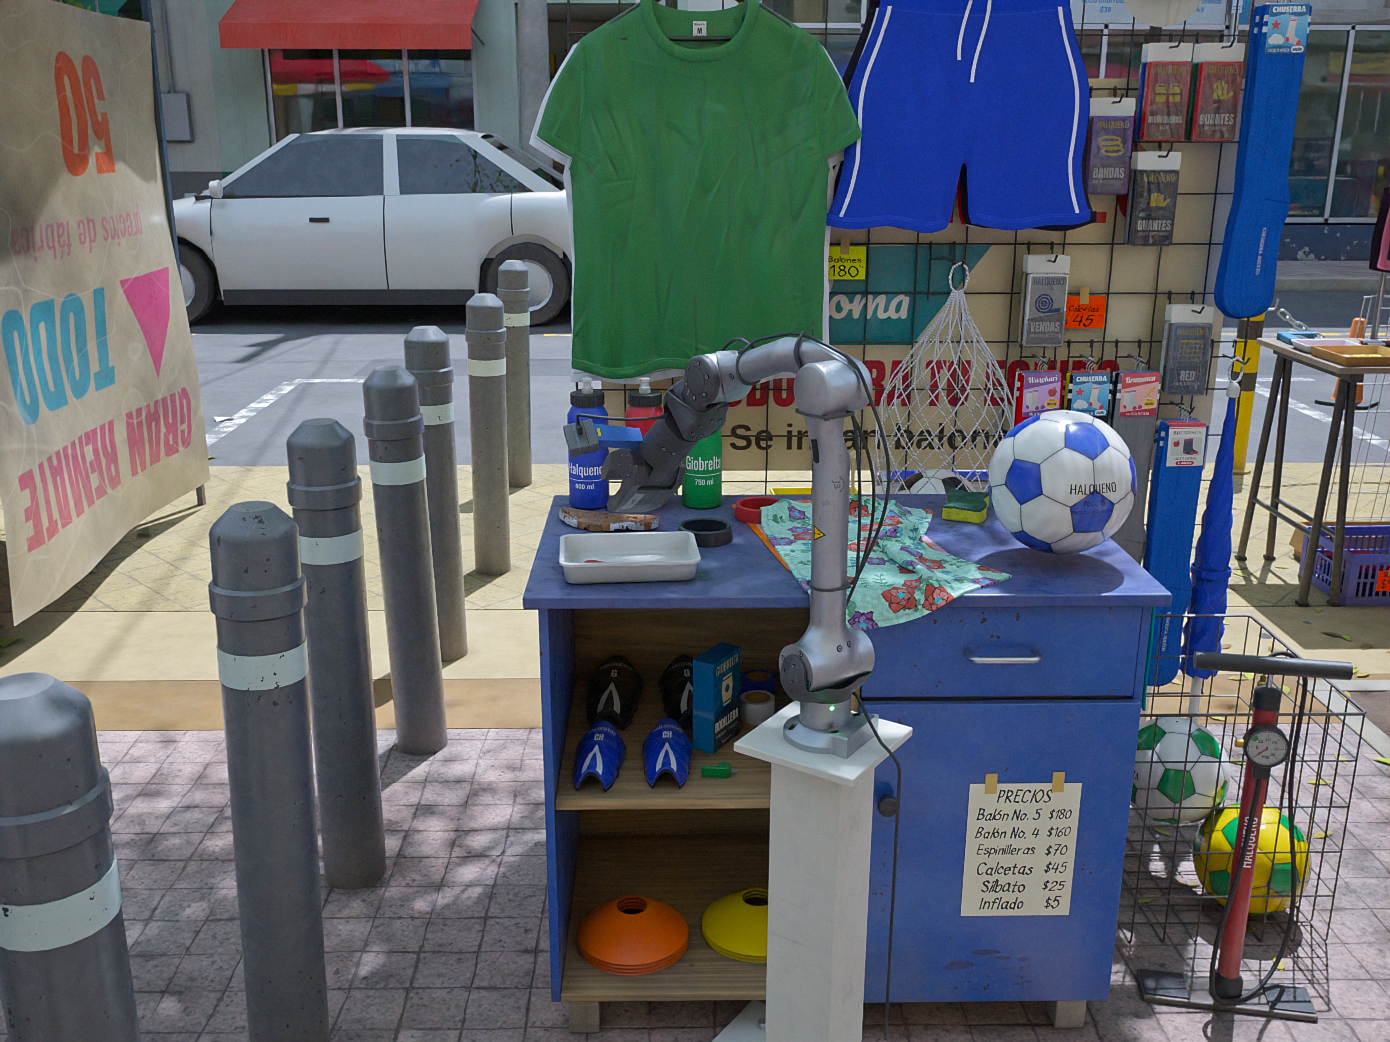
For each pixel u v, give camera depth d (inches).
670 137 93.62
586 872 94.43
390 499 112.29
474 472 165.03
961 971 80.44
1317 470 221.16
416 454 112.22
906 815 77.21
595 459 88.08
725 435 107.23
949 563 77.79
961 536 83.56
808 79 92.53
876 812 77.11
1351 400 151.30
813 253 96.02
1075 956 80.28
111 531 166.43
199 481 195.07
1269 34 94.80
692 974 83.06
